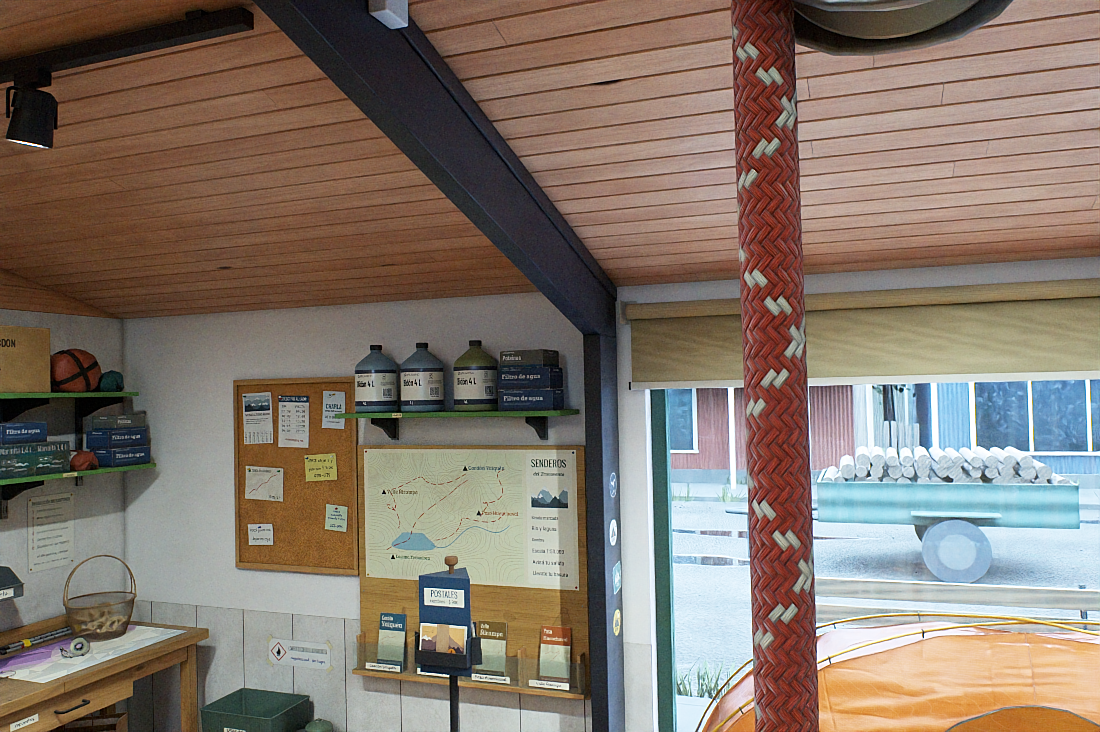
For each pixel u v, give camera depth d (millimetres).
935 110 1871
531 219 2284
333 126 2114
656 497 3033
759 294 133
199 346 3666
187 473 3674
